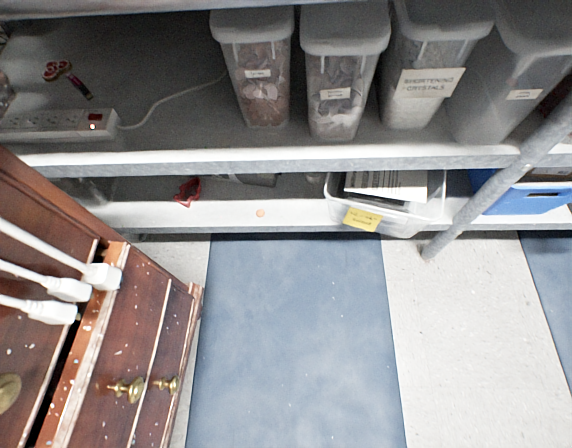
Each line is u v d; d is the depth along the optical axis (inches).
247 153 23.46
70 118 24.10
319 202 34.19
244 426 33.99
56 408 13.93
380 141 23.24
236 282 40.87
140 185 36.50
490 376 35.32
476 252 41.53
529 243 41.14
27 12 10.58
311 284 40.22
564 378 34.85
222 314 39.20
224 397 35.27
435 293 39.56
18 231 9.97
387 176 30.13
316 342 37.21
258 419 34.19
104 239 17.51
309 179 34.72
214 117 25.20
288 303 39.35
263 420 34.13
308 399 34.74
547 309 37.71
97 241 16.39
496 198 26.50
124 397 17.67
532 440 32.64
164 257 43.72
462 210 30.22
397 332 37.84
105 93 27.13
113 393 16.61
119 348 16.88
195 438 33.83
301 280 40.52
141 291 18.87
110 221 34.65
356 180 30.13
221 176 35.22
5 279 11.58
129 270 17.54
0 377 10.58
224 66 27.75
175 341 25.57
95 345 14.99
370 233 42.80
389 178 30.02
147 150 24.13
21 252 12.19
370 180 30.05
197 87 26.44
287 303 39.36
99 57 29.27
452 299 39.13
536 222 31.82
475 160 22.84
